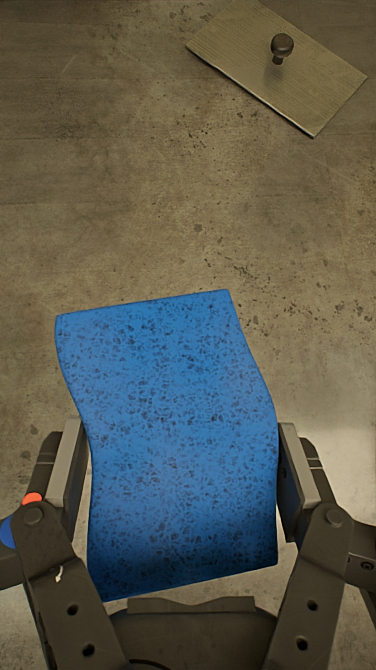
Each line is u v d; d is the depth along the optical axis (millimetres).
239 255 413
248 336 393
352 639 337
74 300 387
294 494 138
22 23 460
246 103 459
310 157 449
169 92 454
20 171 416
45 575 101
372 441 378
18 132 426
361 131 463
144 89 453
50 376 368
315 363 392
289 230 425
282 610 98
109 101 445
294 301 406
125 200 417
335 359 395
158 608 103
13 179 413
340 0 509
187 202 423
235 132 449
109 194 418
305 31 492
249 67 463
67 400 364
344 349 398
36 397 363
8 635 318
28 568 106
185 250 409
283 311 402
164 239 410
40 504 121
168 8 483
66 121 434
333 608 100
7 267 390
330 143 456
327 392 386
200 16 484
